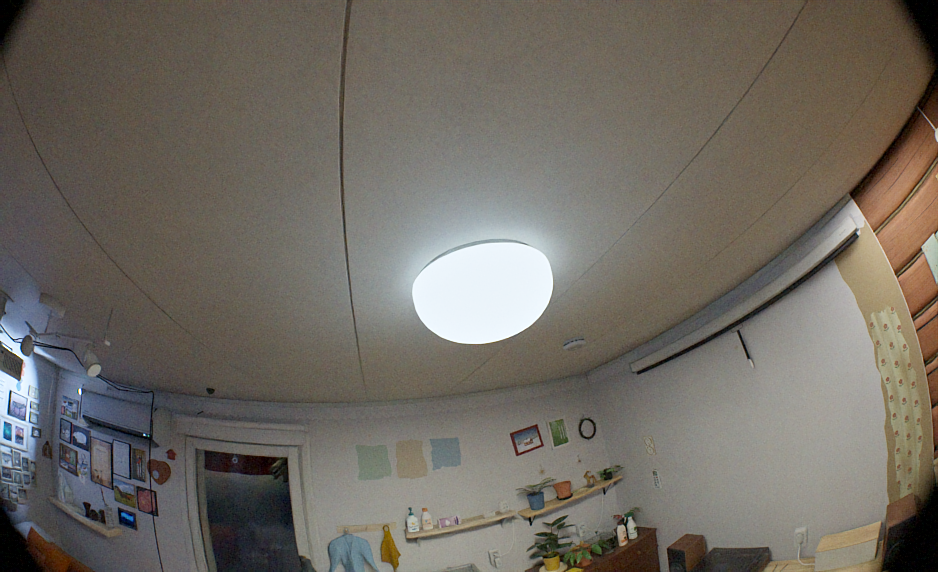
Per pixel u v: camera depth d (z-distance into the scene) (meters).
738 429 1.100
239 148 0.275
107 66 0.109
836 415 0.545
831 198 0.588
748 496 0.884
